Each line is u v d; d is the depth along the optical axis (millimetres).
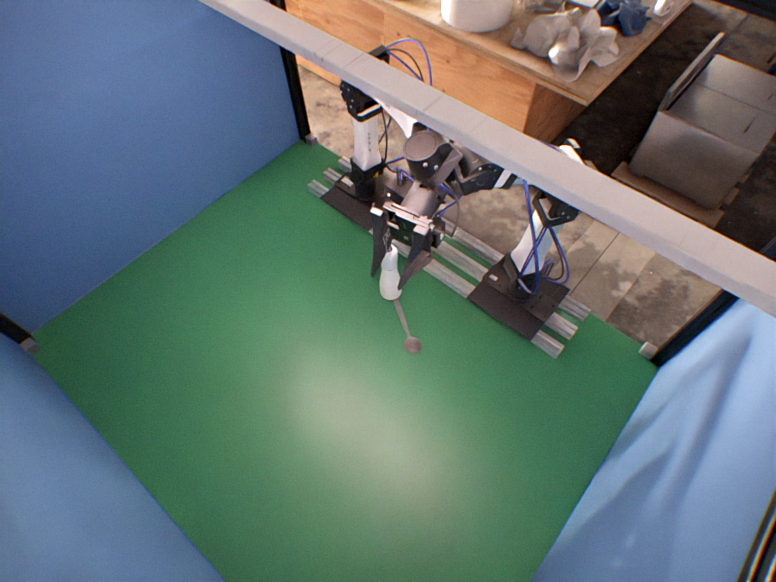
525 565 988
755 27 2933
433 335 1261
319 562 992
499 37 1814
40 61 951
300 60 3243
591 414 1150
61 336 1265
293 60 1402
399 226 784
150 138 1223
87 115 1075
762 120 2234
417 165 740
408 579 976
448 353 1234
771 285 360
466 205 2636
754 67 2751
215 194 1495
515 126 2404
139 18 1047
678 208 2483
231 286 1343
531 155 433
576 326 1241
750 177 2734
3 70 913
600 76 1688
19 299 1191
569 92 1672
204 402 1170
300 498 1056
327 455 1104
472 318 1287
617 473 903
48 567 490
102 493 810
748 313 803
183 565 845
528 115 2331
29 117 990
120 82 1090
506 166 441
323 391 1183
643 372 1205
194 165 1373
